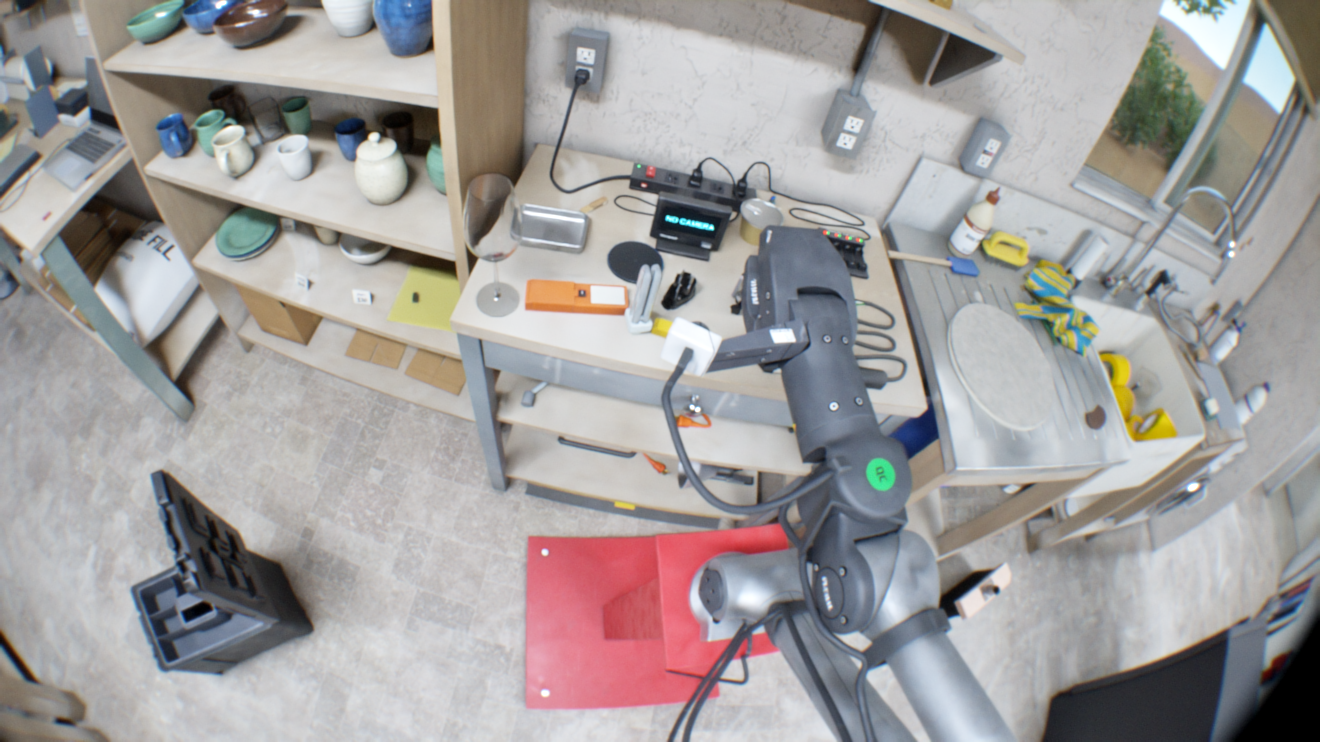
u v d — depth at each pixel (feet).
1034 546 3.783
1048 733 1.753
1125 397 2.834
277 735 1.969
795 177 3.446
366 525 3.823
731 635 1.333
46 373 3.569
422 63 2.381
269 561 3.073
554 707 2.827
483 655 3.133
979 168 2.888
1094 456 1.951
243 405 4.383
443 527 3.982
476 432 4.788
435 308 3.934
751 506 0.873
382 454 4.404
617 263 2.751
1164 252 2.949
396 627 3.161
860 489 0.871
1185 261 2.911
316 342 4.791
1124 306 3.106
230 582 1.935
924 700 0.468
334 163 3.324
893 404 2.261
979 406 2.253
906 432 4.455
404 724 2.469
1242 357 2.746
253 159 3.147
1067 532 3.357
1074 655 2.531
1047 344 2.664
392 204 3.088
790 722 2.758
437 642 3.142
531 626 3.382
